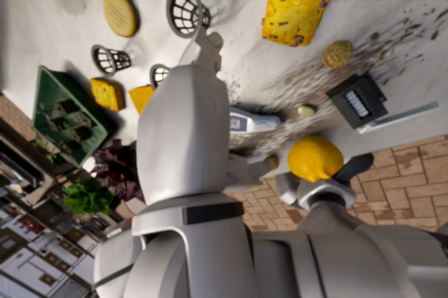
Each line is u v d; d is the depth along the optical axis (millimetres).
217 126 85
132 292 67
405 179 1054
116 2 267
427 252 64
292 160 262
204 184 78
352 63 215
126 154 358
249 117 266
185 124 76
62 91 472
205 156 79
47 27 366
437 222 1134
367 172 1118
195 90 81
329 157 228
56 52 398
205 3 238
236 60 264
